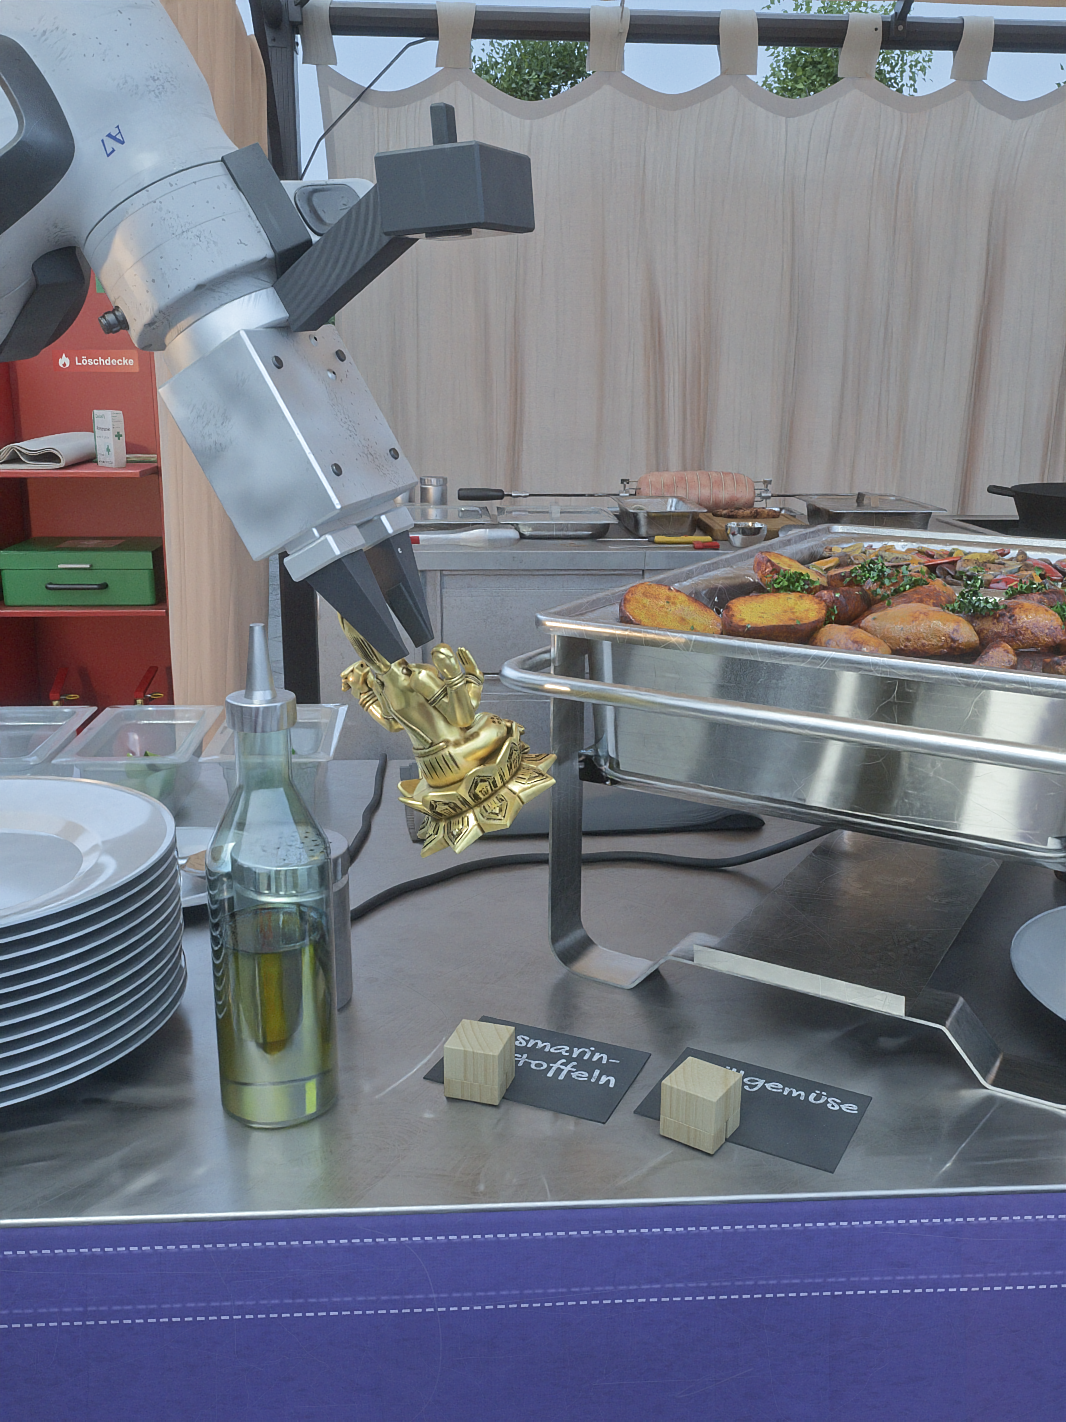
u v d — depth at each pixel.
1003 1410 0.619
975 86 3.164
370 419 0.614
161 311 0.556
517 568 2.600
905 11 3.019
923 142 3.177
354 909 0.881
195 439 0.568
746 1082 0.682
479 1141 0.630
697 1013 0.757
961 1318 0.605
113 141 0.544
